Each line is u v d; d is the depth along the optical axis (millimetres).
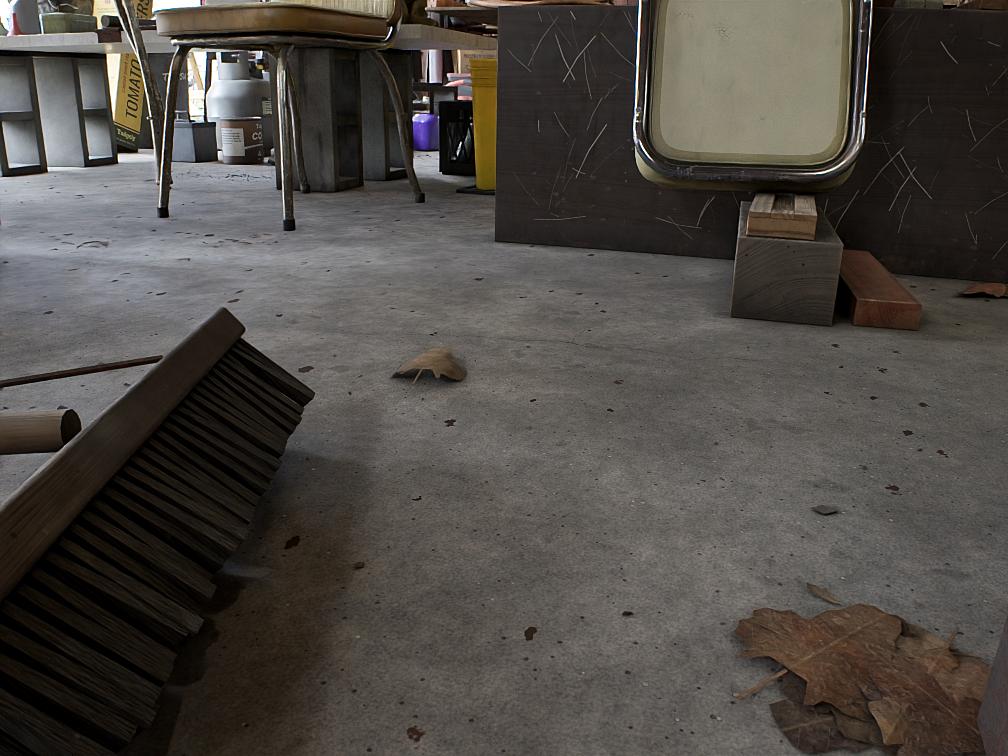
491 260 1457
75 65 2907
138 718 315
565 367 906
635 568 527
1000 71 1278
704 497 622
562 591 502
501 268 1394
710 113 1266
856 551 550
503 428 741
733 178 1246
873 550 551
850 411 796
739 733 390
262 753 372
